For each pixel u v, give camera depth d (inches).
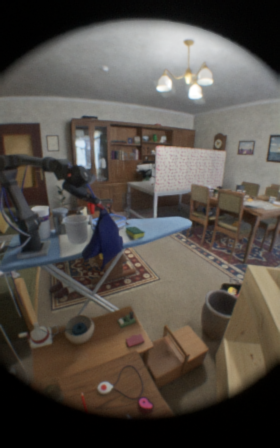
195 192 104.04
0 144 120.66
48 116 134.64
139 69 89.86
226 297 54.48
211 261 91.73
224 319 45.82
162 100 145.55
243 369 33.65
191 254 98.91
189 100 141.63
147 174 170.81
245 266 86.86
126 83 110.13
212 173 123.09
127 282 75.56
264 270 32.25
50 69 83.87
